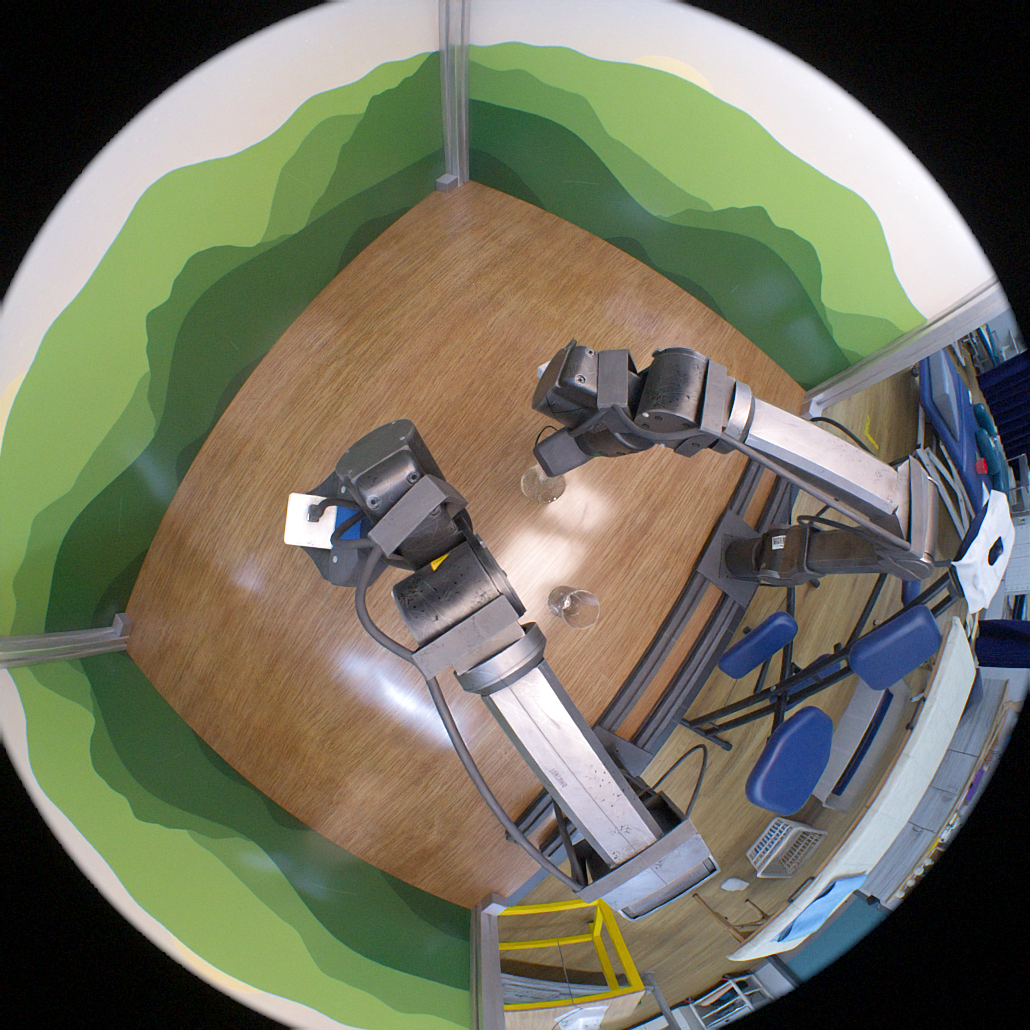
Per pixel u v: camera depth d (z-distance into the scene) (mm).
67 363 252
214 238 376
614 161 519
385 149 510
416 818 597
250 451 651
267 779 586
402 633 634
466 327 694
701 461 691
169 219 275
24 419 204
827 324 537
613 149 492
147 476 533
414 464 217
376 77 324
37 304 136
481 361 688
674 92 303
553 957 1284
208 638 610
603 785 200
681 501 681
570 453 407
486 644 207
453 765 614
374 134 455
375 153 501
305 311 684
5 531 209
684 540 674
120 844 196
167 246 308
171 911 160
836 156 222
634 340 710
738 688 1502
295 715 607
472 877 586
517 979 1078
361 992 226
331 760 601
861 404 1707
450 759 615
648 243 673
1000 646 847
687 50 194
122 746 378
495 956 413
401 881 571
